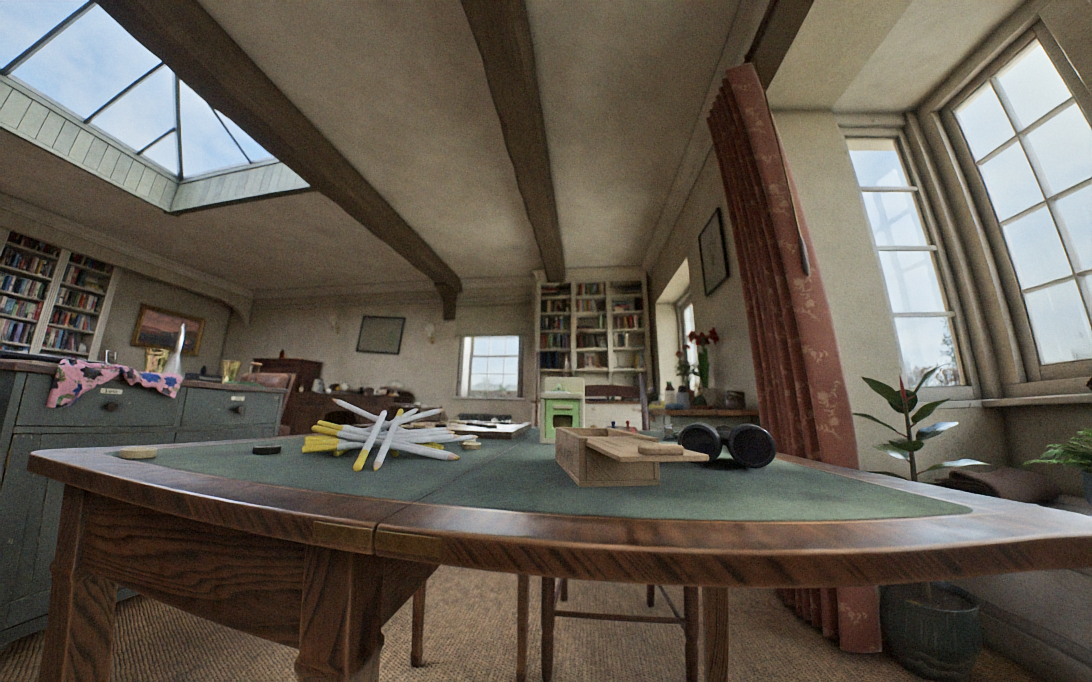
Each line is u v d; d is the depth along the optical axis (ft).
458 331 15.406
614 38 5.112
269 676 2.438
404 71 5.717
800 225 3.741
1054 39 2.744
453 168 8.331
